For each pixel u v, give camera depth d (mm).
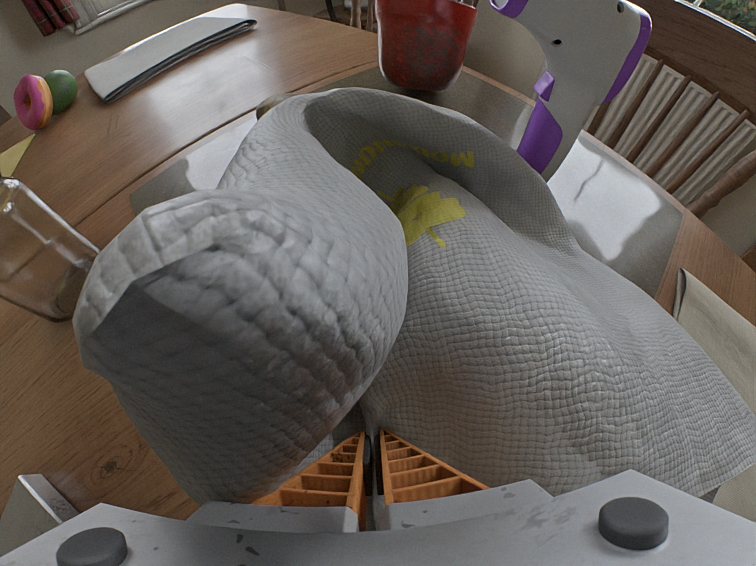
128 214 215
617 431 68
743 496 95
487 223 118
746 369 133
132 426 134
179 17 1057
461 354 89
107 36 888
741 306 162
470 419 89
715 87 252
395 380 100
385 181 184
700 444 68
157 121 291
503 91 295
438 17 194
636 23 96
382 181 183
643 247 189
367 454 82
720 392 83
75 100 387
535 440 76
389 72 247
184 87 334
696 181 819
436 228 118
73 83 361
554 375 77
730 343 142
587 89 138
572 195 214
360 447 84
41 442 122
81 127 318
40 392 138
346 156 151
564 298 92
